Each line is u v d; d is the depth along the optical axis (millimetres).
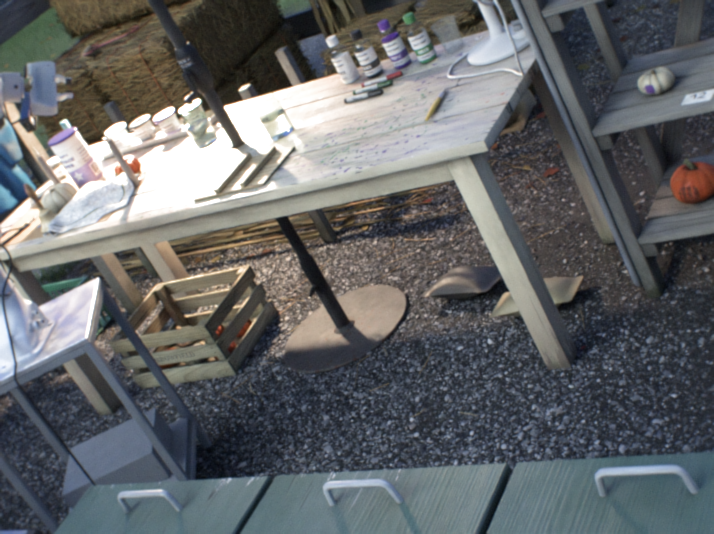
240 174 3369
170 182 3624
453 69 3321
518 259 3040
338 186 3158
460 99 3103
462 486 1511
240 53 5432
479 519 1443
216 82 5270
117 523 1811
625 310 3319
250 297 4162
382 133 3157
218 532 1670
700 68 3063
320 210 4537
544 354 3208
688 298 3232
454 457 3112
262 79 5539
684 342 3078
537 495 1432
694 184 3155
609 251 3620
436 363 3527
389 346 3735
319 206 3229
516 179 4325
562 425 3016
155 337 4065
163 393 4170
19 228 3896
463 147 2849
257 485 1725
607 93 4597
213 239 5143
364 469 3243
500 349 3437
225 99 5308
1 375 3121
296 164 3254
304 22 6066
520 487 1459
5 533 1983
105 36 5566
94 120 5423
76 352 3092
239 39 5453
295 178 3167
